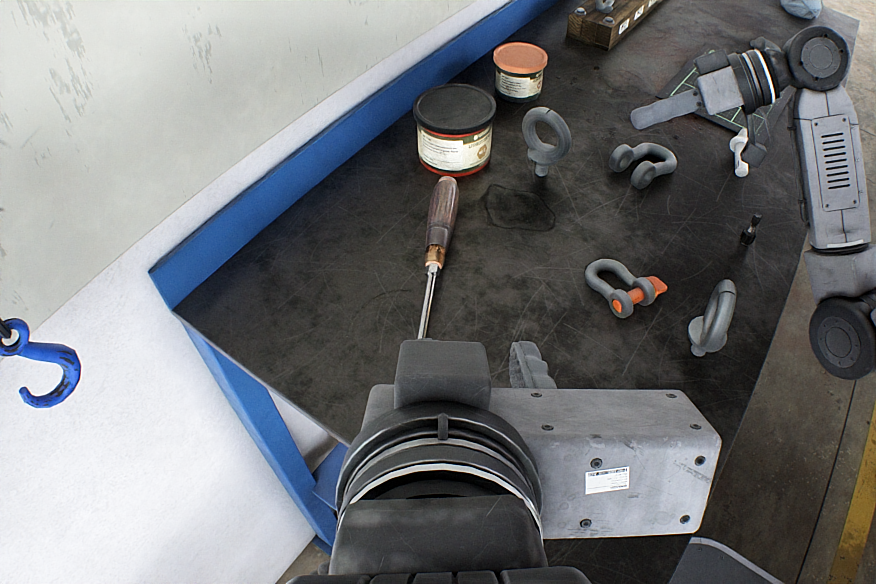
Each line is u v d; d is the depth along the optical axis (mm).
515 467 184
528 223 680
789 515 1274
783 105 844
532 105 829
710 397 538
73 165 402
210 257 625
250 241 669
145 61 414
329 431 526
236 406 757
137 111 430
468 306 608
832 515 1264
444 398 194
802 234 672
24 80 337
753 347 572
